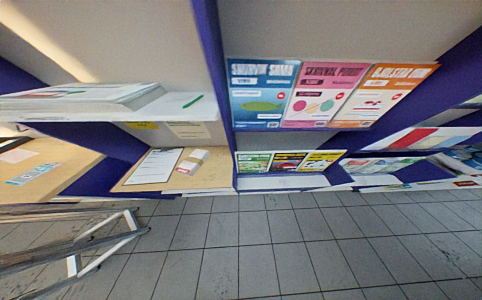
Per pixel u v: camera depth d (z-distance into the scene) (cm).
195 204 108.0
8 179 40.3
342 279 73.7
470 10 23.5
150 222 95.9
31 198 35.4
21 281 70.2
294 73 29.7
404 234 93.3
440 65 31.1
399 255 83.3
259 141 70.9
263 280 72.7
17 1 20.2
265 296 67.9
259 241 87.8
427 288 71.6
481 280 74.7
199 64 30.5
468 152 66.2
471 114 53.7
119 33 24.5
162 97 32.9
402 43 28.2
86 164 46.4
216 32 19.7
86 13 21.8
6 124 49.8
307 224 97.3
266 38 26.2
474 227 98.4
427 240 90.6
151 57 28.7
